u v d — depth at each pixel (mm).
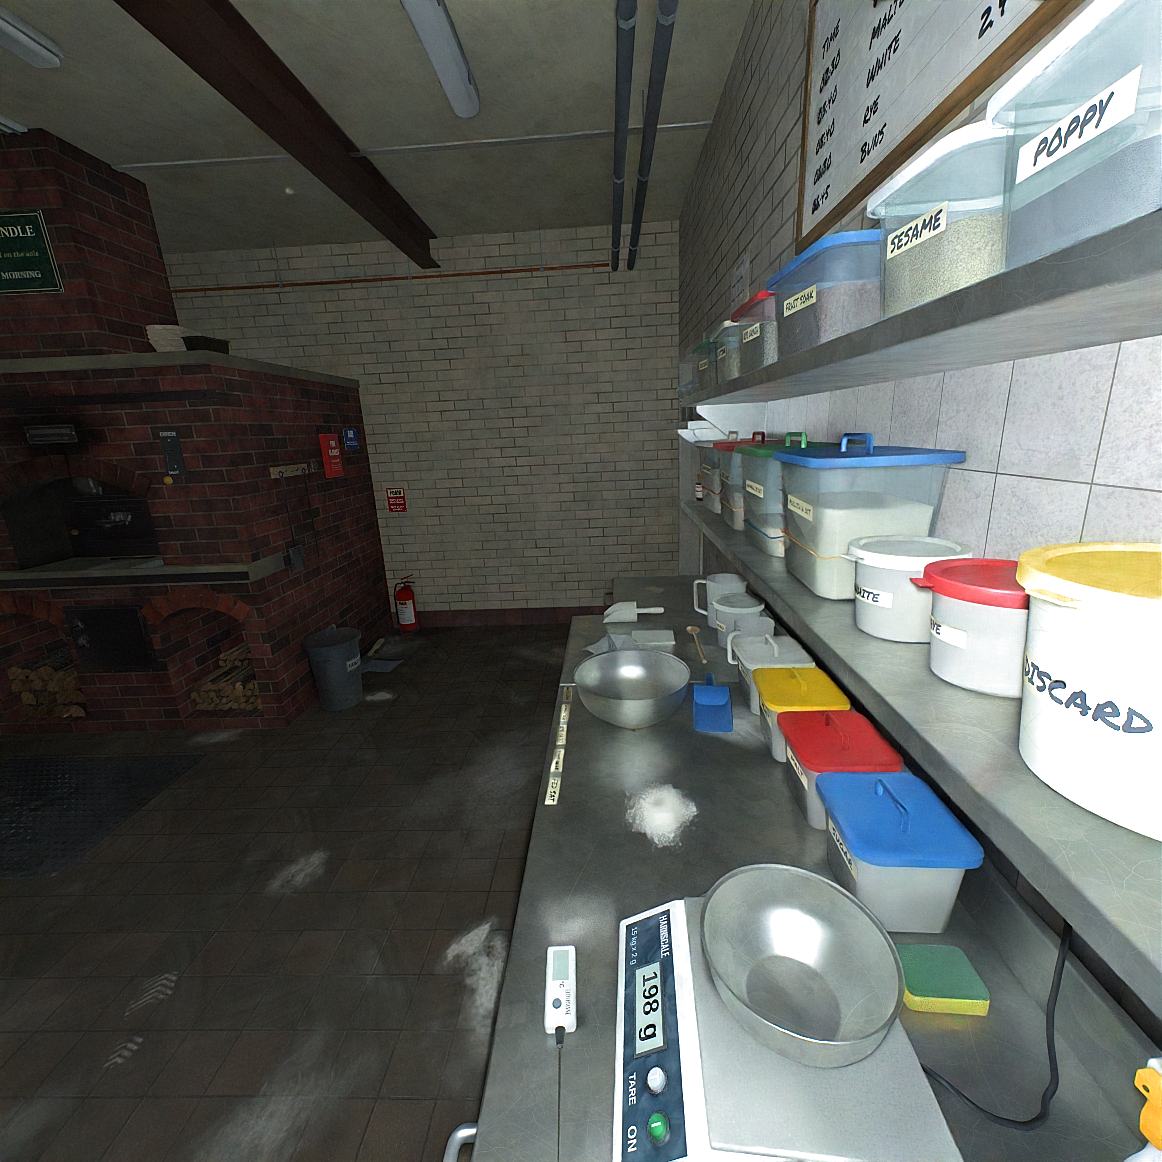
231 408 2761
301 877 2054
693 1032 587
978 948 756
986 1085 607
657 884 879
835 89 1220
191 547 2871
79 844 2284
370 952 1742
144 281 2905
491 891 1943
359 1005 1584
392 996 1603
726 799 1067
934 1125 493
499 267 3903
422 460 4287
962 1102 593
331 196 3172
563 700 1486
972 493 816
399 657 4045
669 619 2066
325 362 4132
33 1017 1615
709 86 2318
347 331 4067
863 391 1147
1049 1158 549
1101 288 298
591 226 3807
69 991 1683
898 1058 543
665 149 2815
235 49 1887
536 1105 605
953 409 855
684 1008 611
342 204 3283
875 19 1043
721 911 653
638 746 1257
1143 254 273
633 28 1516
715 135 2520
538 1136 579
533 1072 635
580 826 1014
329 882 2023
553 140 2650
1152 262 269
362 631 4091
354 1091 1382
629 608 2122
